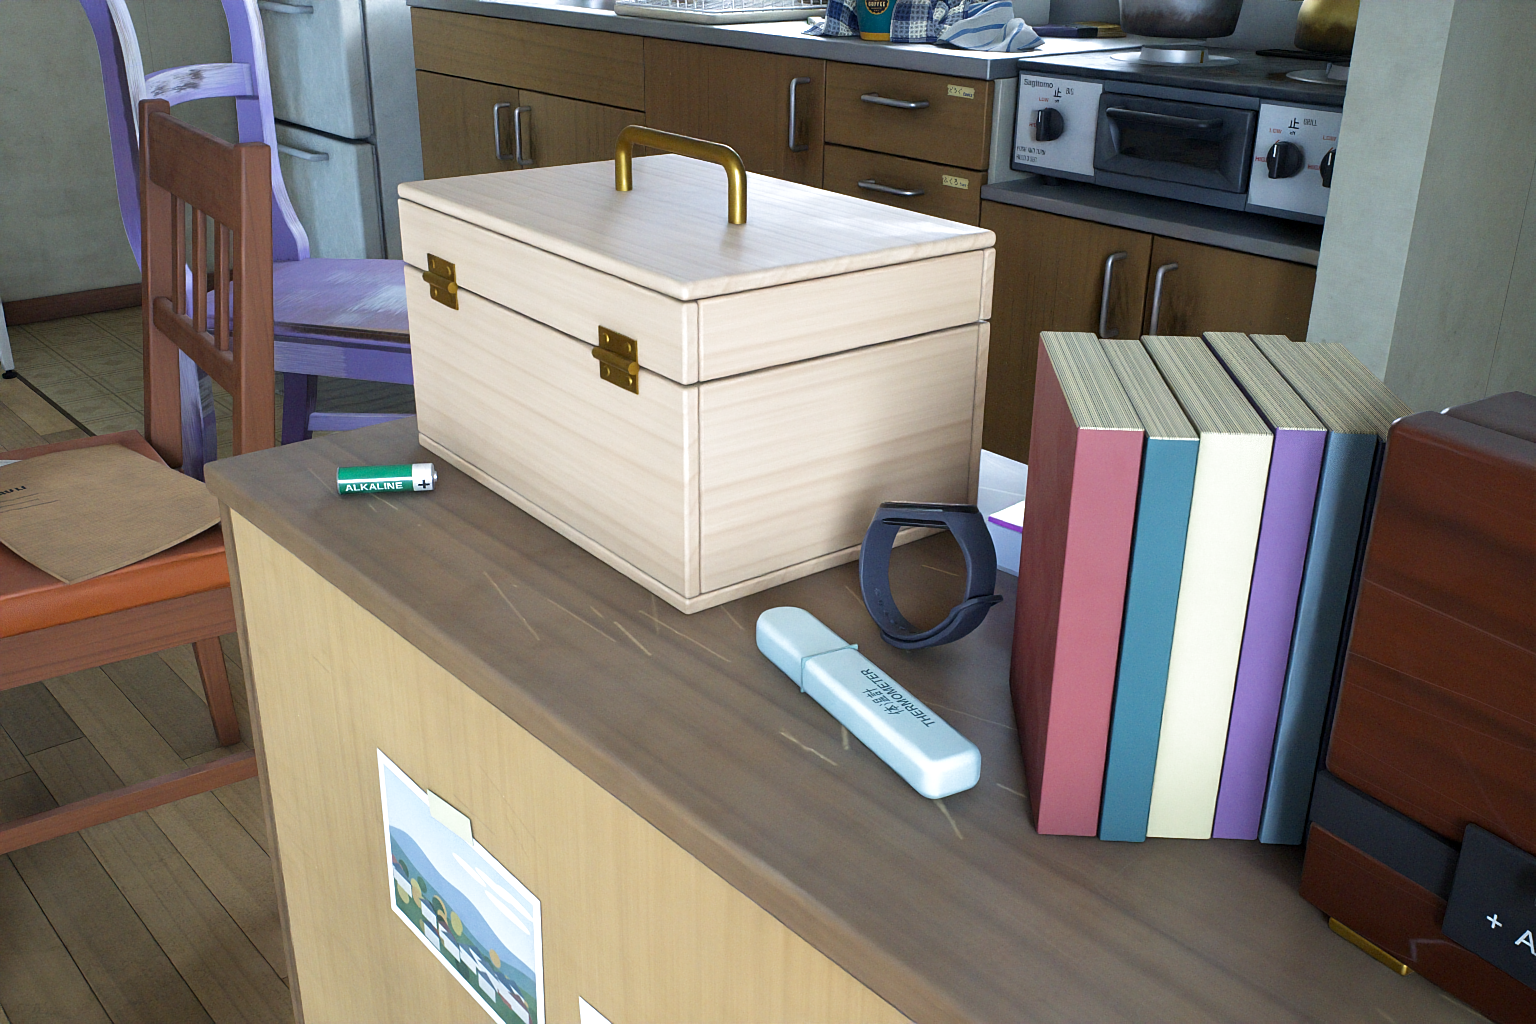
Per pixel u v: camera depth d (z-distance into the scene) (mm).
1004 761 538
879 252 644
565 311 664
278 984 1466
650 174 810
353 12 3305
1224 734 477
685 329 591
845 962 453
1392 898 426
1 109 3481
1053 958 438
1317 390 469
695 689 583
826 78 2377
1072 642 465
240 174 1310
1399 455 393
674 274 598
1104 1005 420
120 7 1894
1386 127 1561
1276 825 488
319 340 2001
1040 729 494
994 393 2269
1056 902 462
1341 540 447
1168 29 2042
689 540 628
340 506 752
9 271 3602
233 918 1559
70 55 3543
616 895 567
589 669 597
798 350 632
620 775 533
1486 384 1827
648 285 604
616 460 659
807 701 576
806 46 2379
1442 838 409
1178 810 489
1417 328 1650
